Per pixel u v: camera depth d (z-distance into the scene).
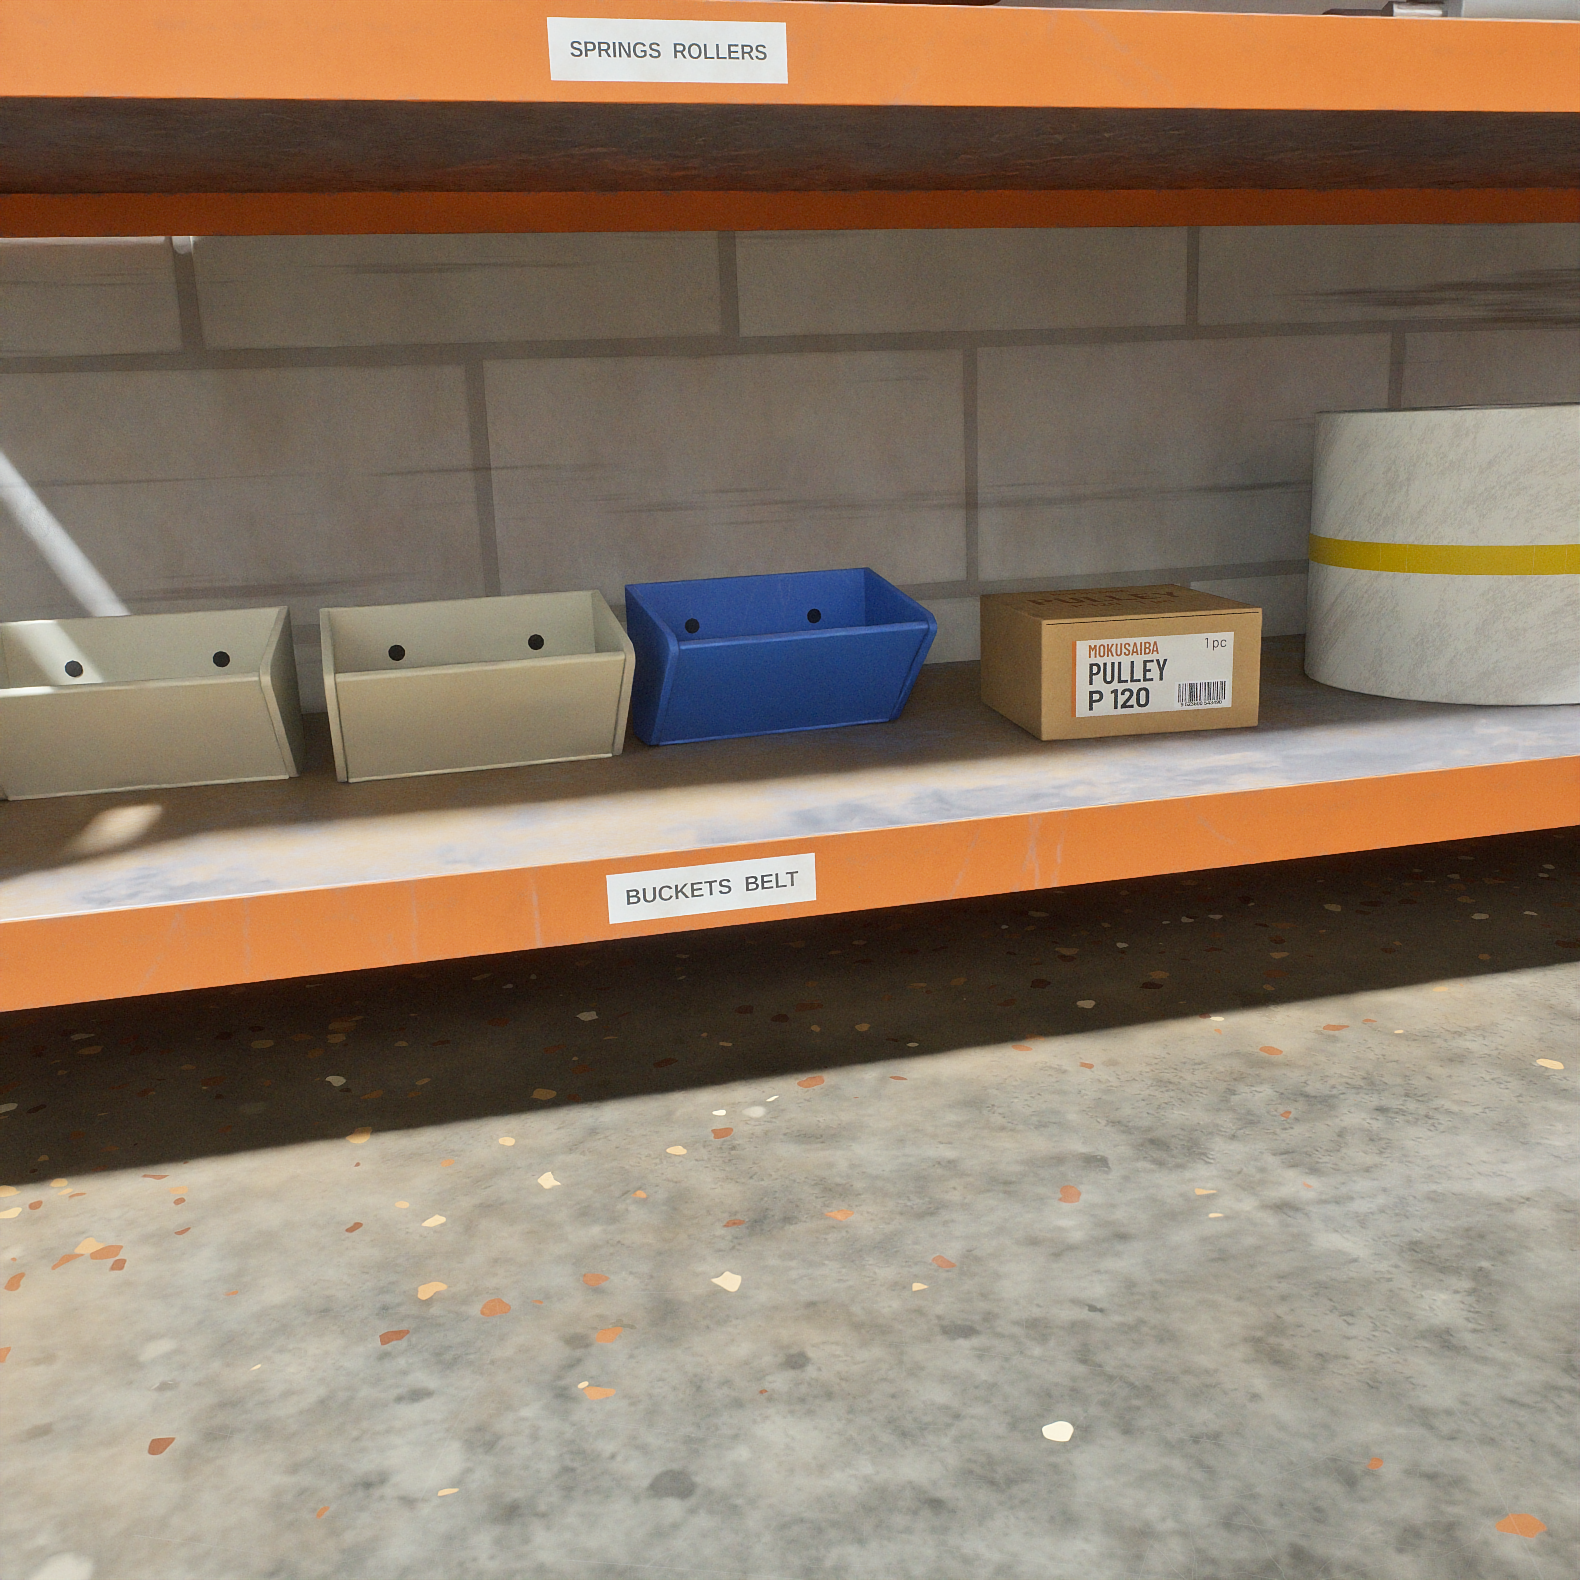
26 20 0.632
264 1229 0.721
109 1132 0.829
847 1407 0.576
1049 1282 0.653
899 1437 0.559
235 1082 0.886
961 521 1.316
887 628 0.985
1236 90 0.767
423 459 1.195
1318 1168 0.740
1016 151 1.055
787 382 1.252
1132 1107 0.812
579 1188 0.749
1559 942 1.027
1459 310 1.389
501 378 1.195
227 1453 0.564
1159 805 0.849
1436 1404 0.565
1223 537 1.381
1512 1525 0.504
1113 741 0.992
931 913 1.135
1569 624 1.035
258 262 1.133
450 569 1.219
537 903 0.772
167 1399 0.597
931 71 0.728
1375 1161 0.745
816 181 1.157
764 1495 0.531
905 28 0.721
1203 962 1.016
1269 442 1.371
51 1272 0.691
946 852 0.822
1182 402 1.342
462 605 0.995
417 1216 0.728
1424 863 1.209
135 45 0.644
